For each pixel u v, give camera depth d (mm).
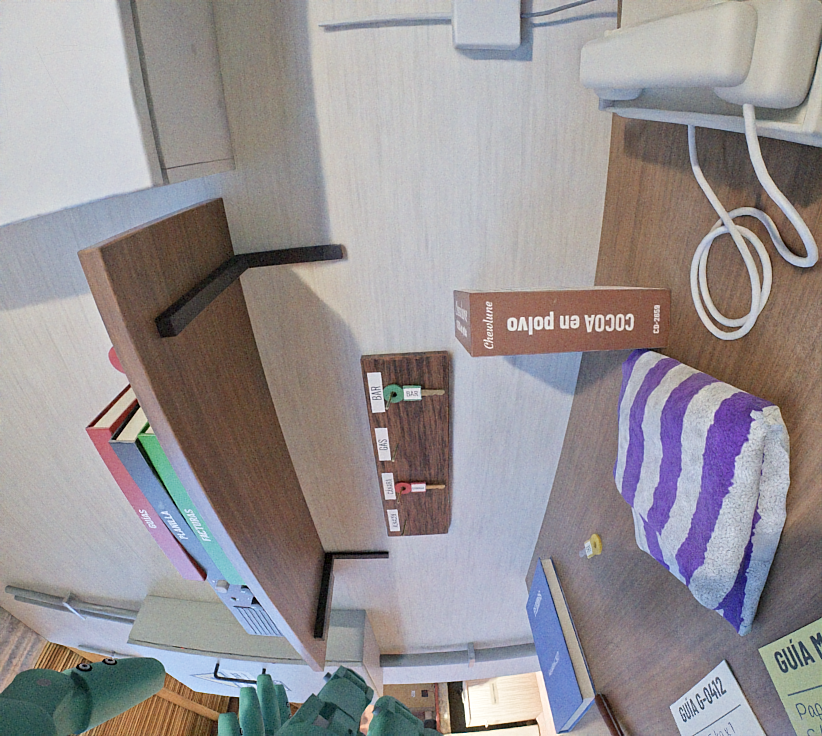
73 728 51
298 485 575
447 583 769
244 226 384
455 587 780
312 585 582
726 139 194
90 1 156
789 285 166
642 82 165
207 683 851
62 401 497
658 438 254
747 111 123
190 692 3035
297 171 358
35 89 177
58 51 168
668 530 240
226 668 754
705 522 199
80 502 629
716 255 223
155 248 255
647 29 145
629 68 168
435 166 362
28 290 400
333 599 802
